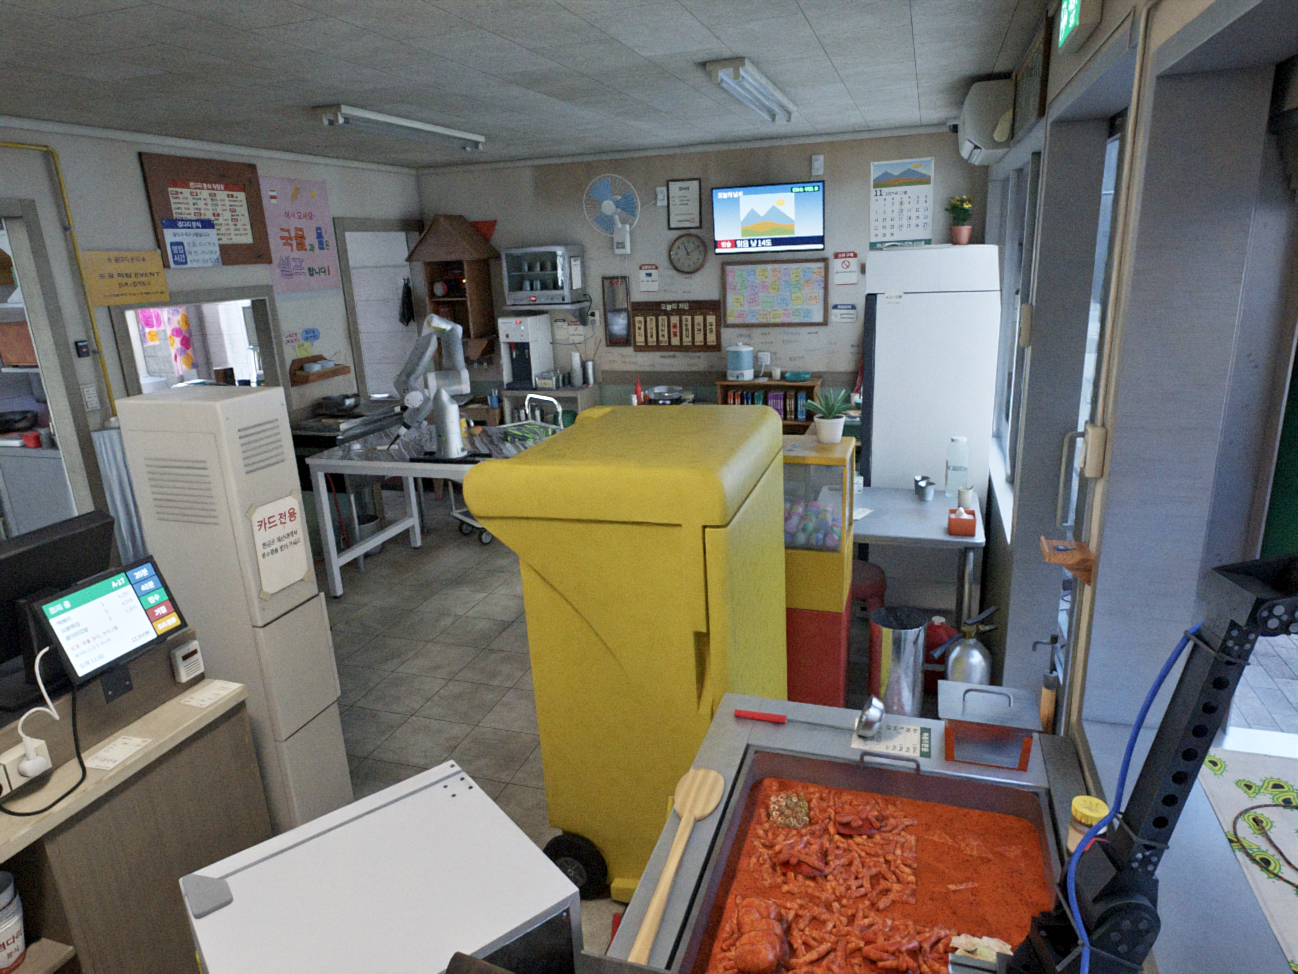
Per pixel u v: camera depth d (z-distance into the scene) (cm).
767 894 132.2
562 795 232.0
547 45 265.7
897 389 362.0
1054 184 238.5
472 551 520.5
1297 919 107.5
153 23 222.9
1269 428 134.5
